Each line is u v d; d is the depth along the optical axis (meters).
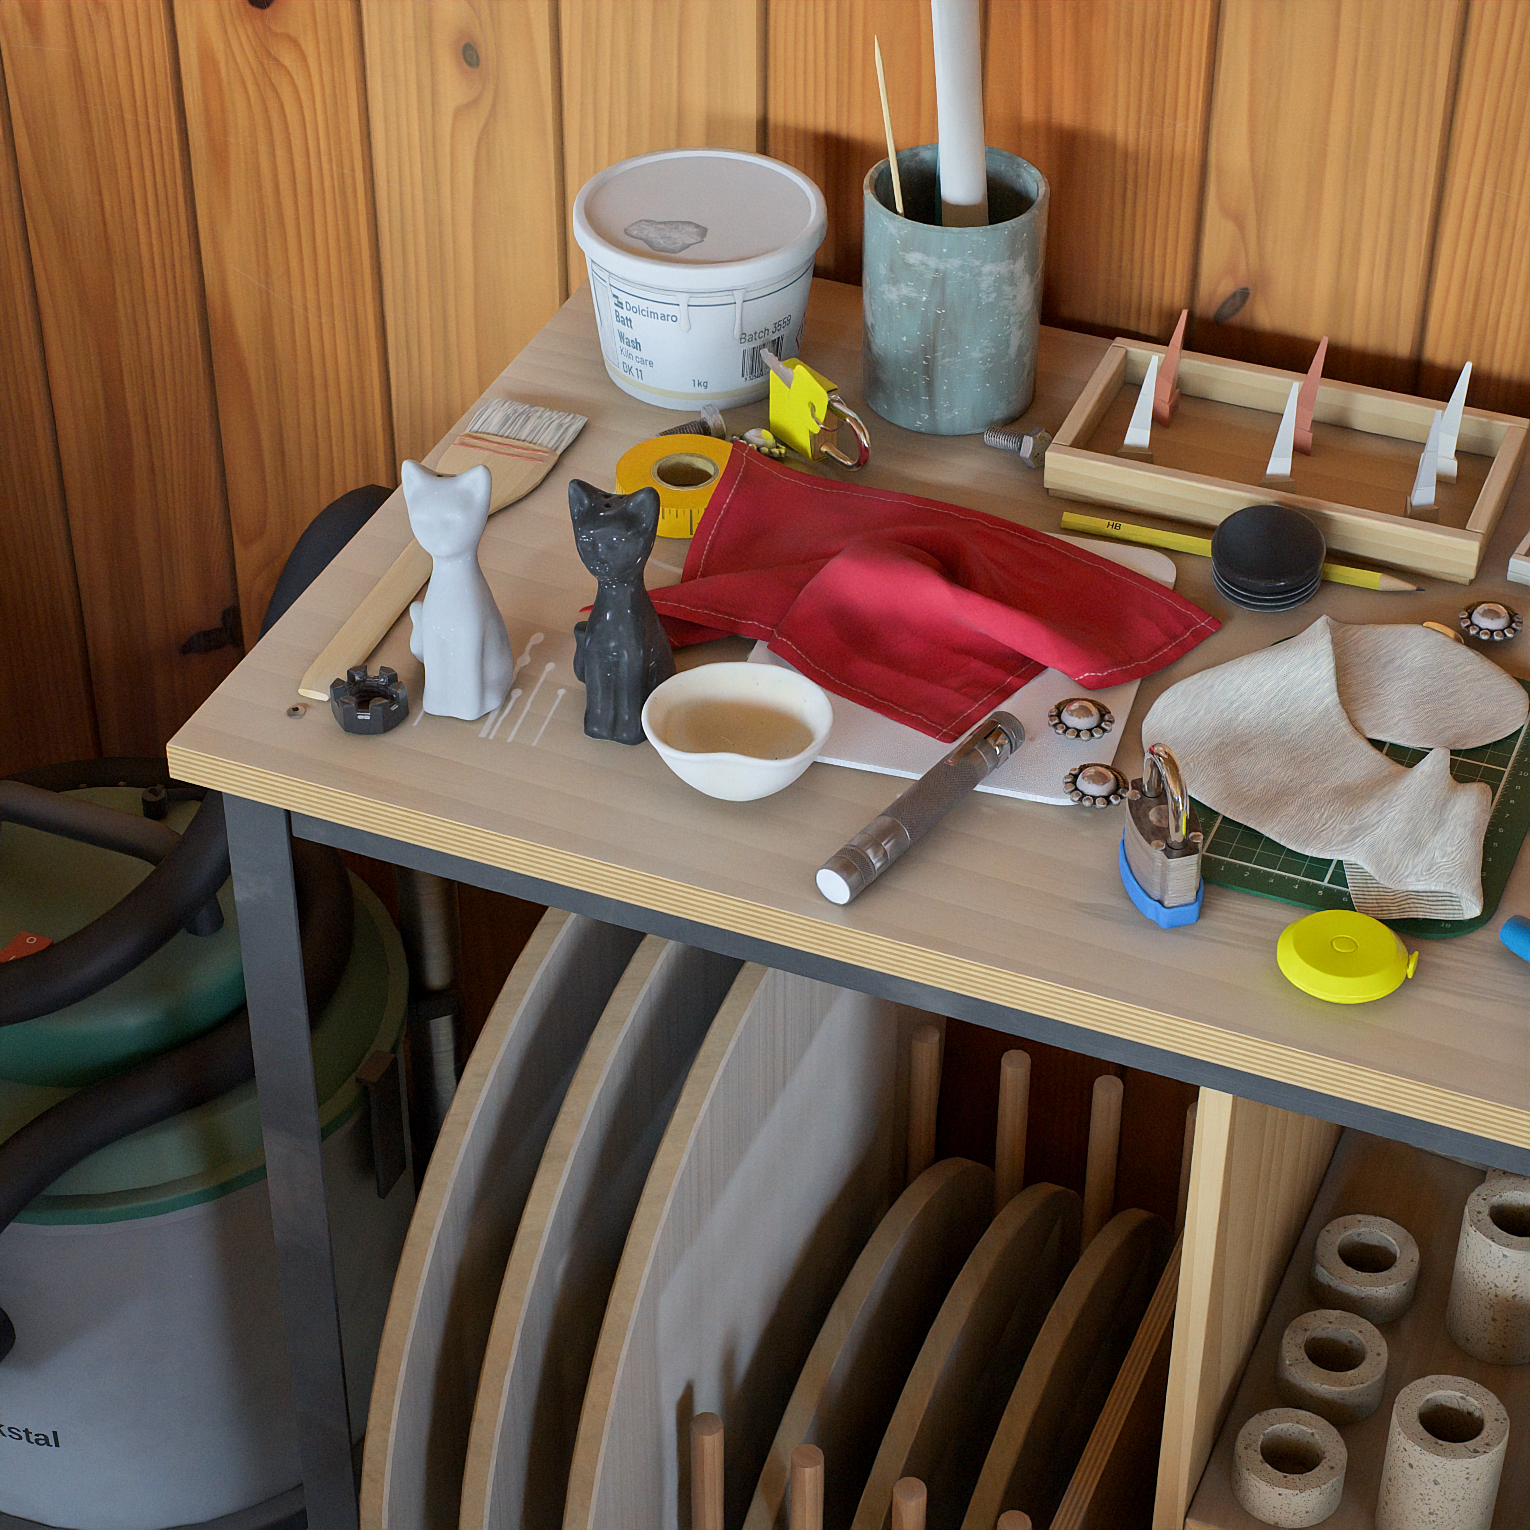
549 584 1.545
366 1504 1.657
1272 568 1.519
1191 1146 1.853
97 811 1.840
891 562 1.496
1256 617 1.527
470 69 1.790
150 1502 1.948
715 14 1.713
